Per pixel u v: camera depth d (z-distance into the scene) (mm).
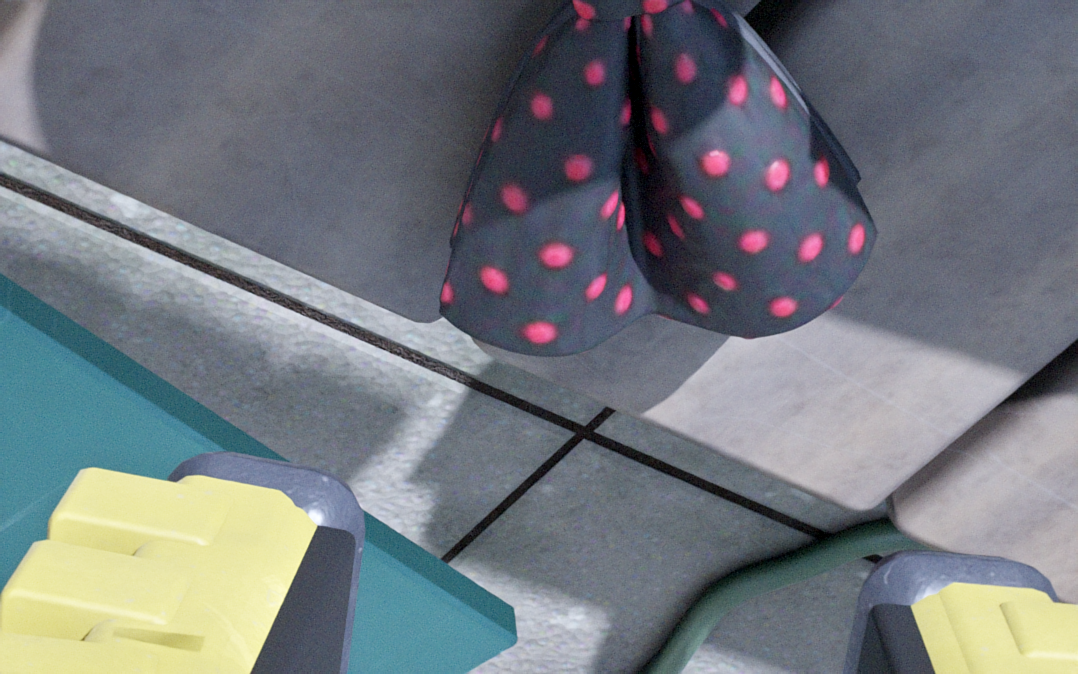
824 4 384
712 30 364
